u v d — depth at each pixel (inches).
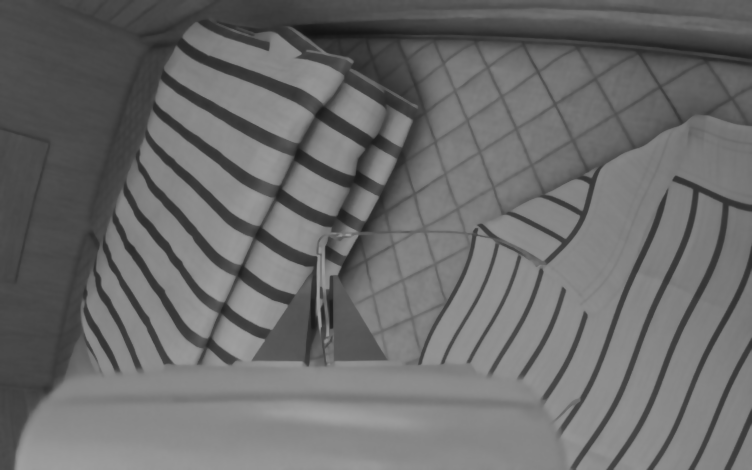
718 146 15.96
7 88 54.01
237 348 24.44
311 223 23.62
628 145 18.70
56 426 2.03
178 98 29.55
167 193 28.84
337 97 22.78
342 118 22.78
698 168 16.41
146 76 59.14
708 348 15.15
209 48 29.48
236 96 24.78
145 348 26.32
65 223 63.96
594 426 17.31
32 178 59.01
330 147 23.13
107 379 2.39
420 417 2.19
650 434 15.87
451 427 2.17
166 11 53.45
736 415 13.92
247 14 43.87
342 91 22.77
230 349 24.48
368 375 2.48
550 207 19.83
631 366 16.84
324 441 2.06
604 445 16.89
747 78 15.76
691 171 16.57
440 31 27.36
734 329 14.67
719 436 14.17
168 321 25.43
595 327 18.09
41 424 2.04
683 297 16.08
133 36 61.73
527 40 23.27
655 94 18.21
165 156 29.85
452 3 26.91
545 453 2.14
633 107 18.76
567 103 20.80
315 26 34.07
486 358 20.99
